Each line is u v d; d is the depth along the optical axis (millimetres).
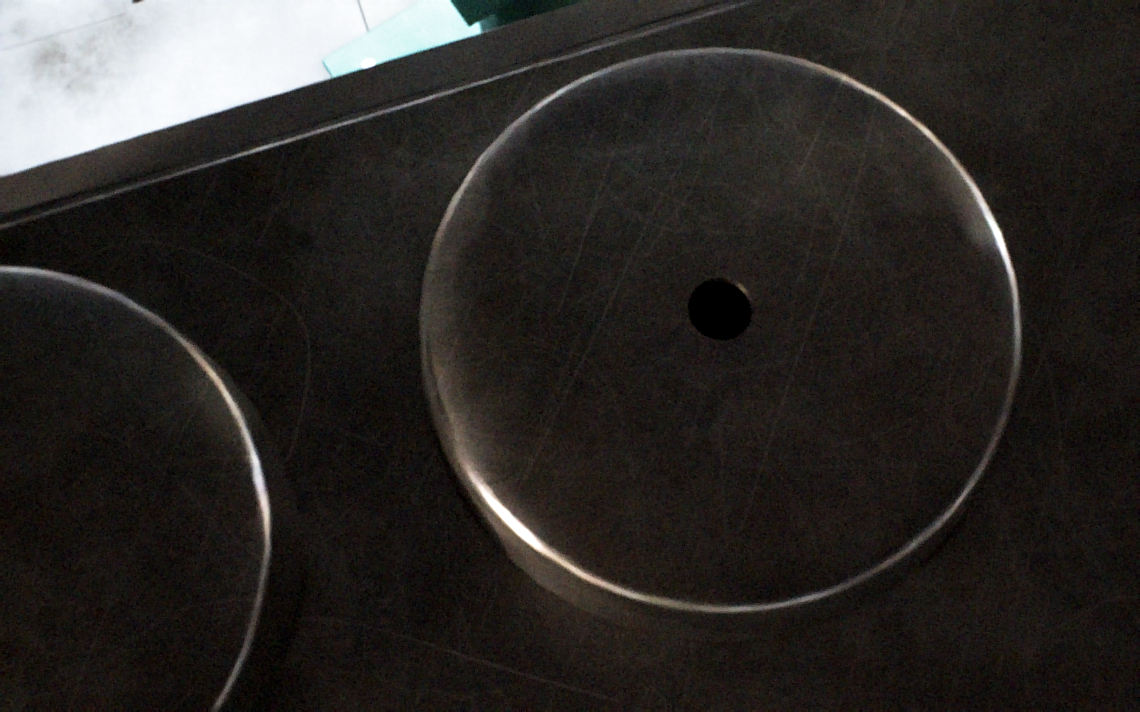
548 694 757
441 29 2558
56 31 2589
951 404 724
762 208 751
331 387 799
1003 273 745
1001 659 755
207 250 820
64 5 2601
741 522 712
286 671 763
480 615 767
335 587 773
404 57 851
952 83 833
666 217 751
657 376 731
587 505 716
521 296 742
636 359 733
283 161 831
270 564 725
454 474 759
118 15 2594
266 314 810
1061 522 771
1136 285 801
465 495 762
